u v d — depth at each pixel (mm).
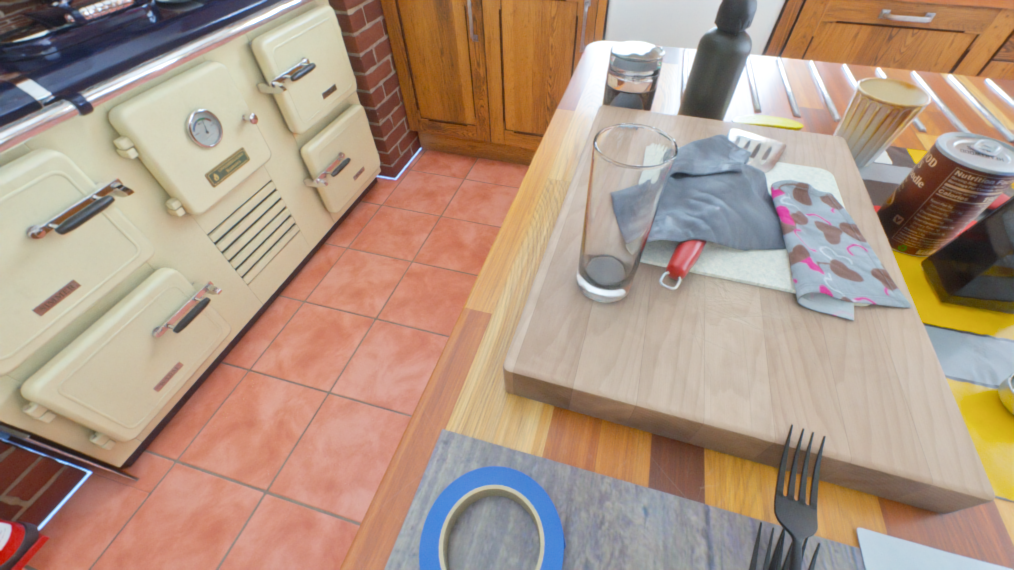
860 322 355
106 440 1045
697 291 378
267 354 1432
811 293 370
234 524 1090
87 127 910
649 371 324
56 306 876
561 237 426
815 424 295
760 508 300
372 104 1821
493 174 2147
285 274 1575
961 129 652
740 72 583
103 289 953
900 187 458
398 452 326
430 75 1899
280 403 1313
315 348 1448
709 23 1450
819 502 302
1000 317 412
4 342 809
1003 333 400
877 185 559
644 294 376
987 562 278
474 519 294
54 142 862
